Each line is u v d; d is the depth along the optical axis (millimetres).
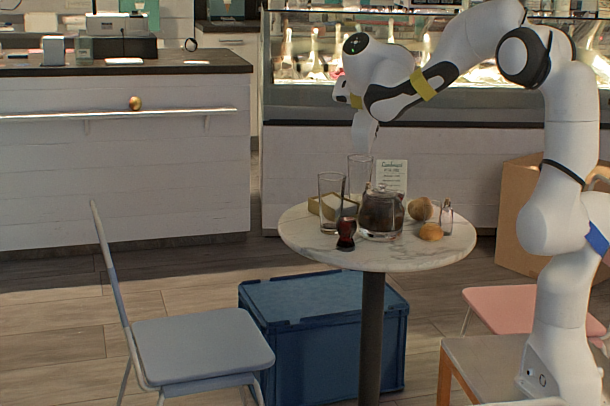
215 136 4255
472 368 1786
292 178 4422
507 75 1597
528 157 4274
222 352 2248
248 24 6295
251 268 4141
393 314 2948
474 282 4063
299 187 4440
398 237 2289
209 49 4745
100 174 4110
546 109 1612
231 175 4340
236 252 4348
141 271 4056
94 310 3613
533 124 4501
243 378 2152
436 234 2280
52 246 4126
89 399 2914
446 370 1915
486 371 1775
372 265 2116
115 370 3116
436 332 3517
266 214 4463
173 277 3997
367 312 2452
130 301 3715
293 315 2849
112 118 3942
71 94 3962
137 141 4128
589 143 1574
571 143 1572
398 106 1840
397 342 2987
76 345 3297
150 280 3952
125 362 3178
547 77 1588
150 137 4144
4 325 3445
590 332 2447
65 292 3786
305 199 4462
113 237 4218
